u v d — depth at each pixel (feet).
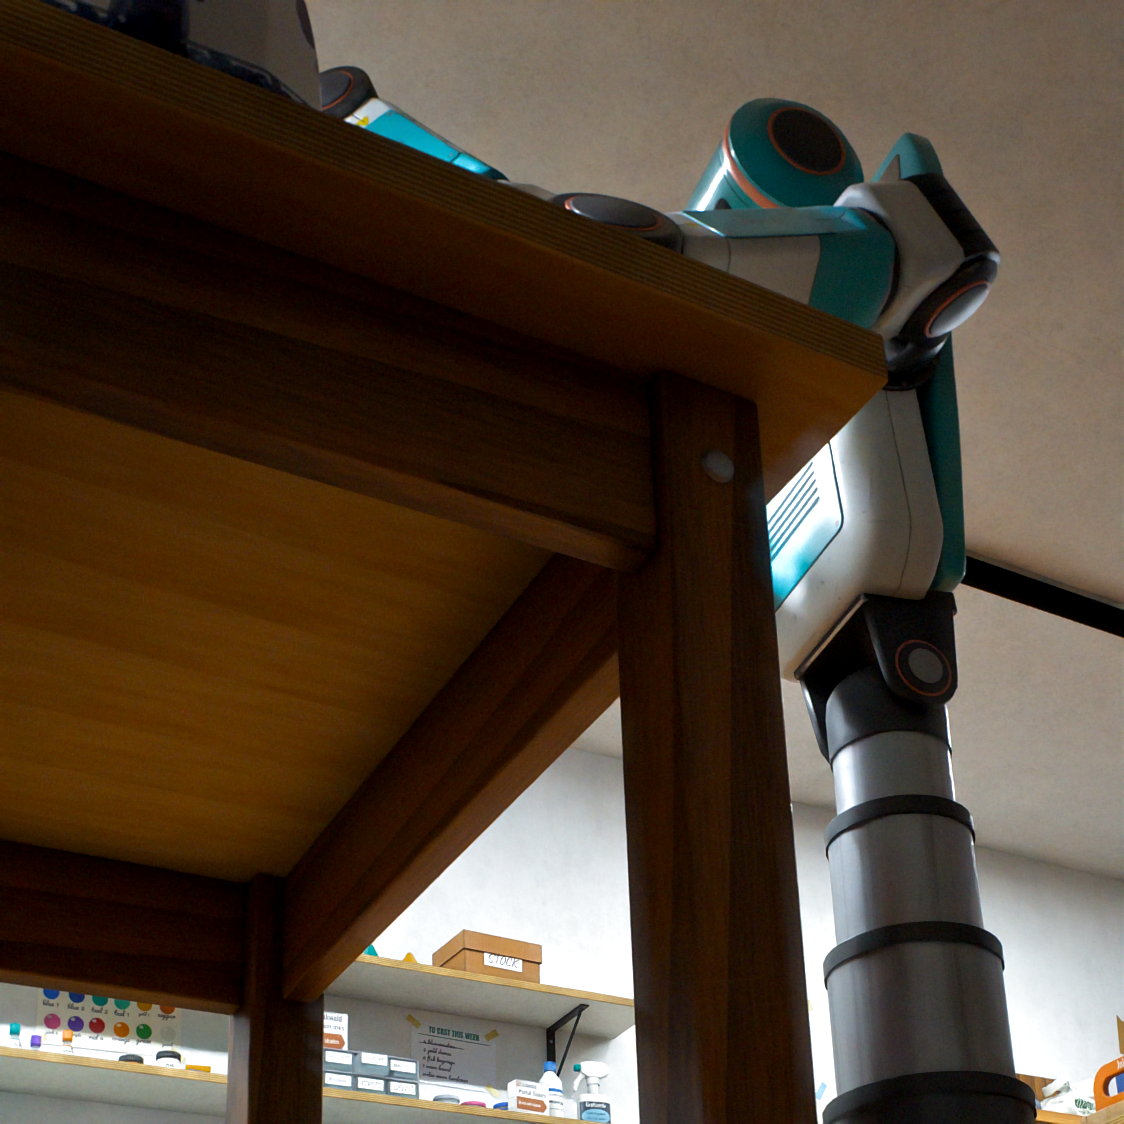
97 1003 12.159
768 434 3.591
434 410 3.111
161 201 2.949
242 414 2.898
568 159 9.274
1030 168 9.485
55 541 3.781
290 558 3.887
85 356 2.780
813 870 15.958
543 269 3.142
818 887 15.921
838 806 4.827
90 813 4.907
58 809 4.875
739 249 4.058
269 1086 5.093
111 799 4.840
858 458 4.762
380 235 3.047
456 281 3.157
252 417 2.906
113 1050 12.108
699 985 2.945
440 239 3.064
